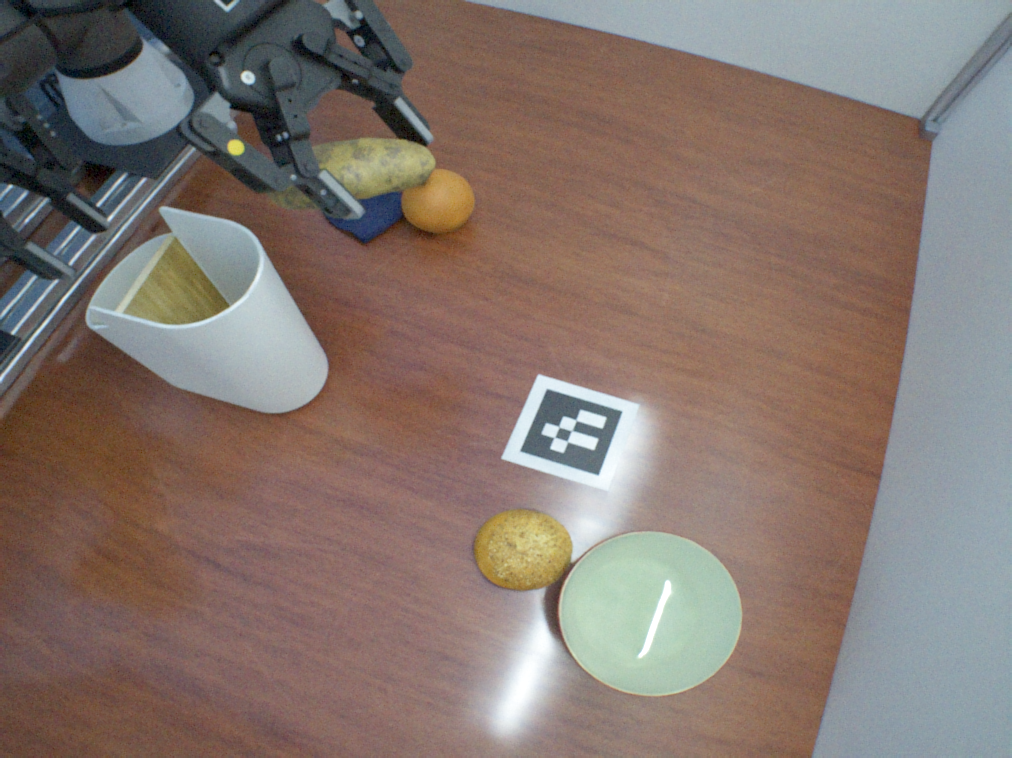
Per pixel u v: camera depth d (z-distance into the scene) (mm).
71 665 471
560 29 800
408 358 592
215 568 508
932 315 577
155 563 507
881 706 405
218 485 537
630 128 723
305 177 336
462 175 686
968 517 405
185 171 682
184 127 295
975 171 592
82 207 414
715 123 732
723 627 455
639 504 540
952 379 498
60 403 565
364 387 579
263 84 307
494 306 617
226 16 270
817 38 704
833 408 581
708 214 672
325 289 622
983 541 380
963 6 613
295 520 527
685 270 641
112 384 574
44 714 455
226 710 462
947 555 410
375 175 370
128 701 461
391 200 658
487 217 662
